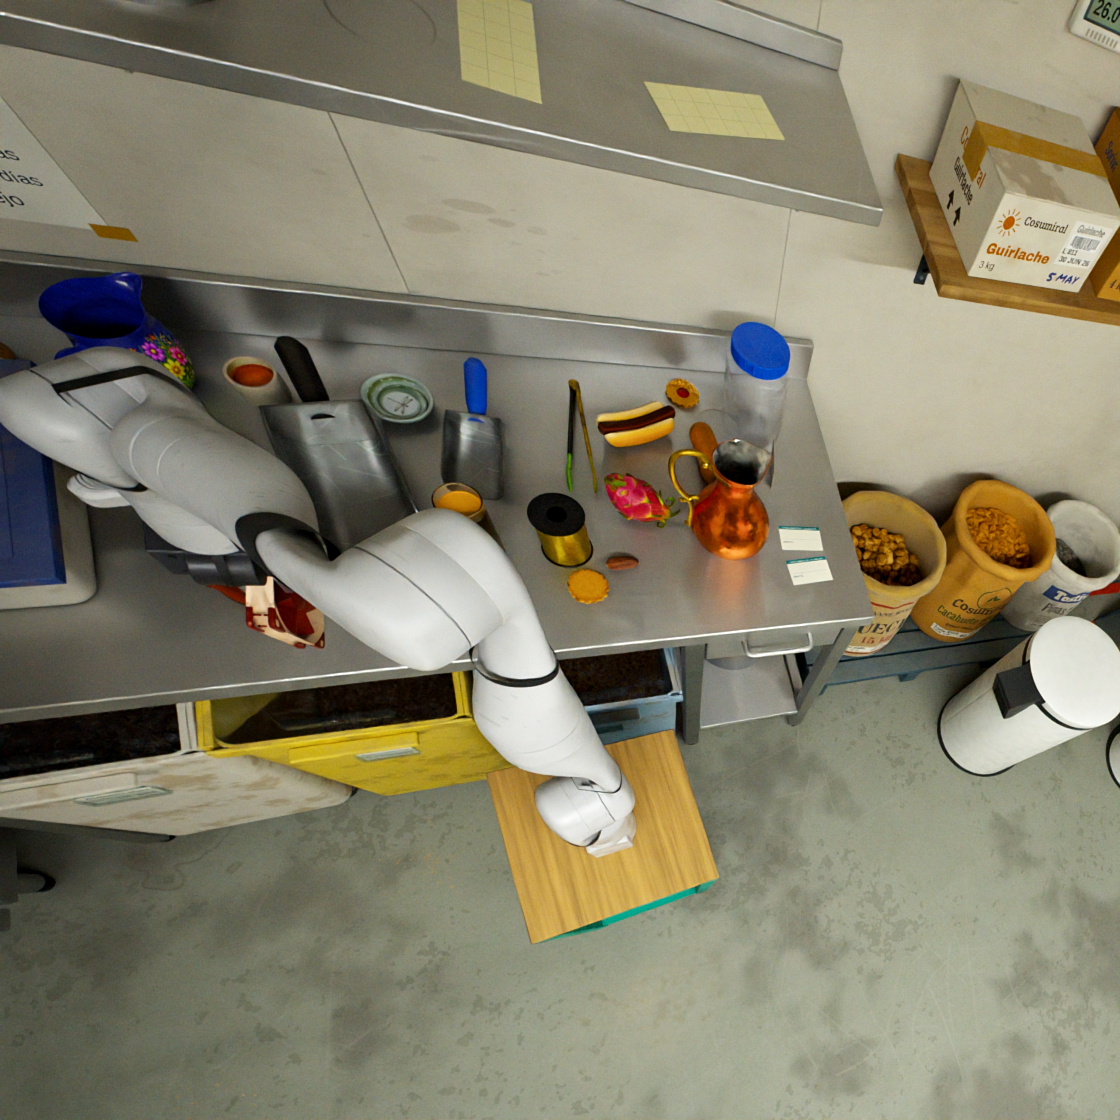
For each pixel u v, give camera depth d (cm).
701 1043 169.7
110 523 81.8
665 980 170.2
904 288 121.7
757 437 125.4
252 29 54.1
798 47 80.7
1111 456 207.1
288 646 85.9
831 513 127.7
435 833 158.3
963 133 89.3
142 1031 129.6
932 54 86.5
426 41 60.6
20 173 72.2
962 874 214.6
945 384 151.0
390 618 39.7
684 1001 170.7
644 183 91.6
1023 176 87.0
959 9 82.6
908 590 163.3
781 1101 173.7
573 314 106.8
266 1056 135.9
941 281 93.4
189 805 117.0
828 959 189.0
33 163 71.7
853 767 208.9
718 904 180.7
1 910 114.8
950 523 187.4
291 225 84.4
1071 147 94.3
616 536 108.4
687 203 95.9
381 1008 145.4
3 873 116.3
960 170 91.6
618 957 167.2
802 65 81.8
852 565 126.4
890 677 223.9
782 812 195.3
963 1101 194.1
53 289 76.7
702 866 109.9
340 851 149.9
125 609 80.2
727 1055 171.4
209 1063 132.2
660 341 115.2
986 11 83.6
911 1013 194.8
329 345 98.1
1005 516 194.0
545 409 109.4
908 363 141.0
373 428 95.2
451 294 98.8
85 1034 126.4
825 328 125.4
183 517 54.7
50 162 72.0
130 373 44.5
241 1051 134.6
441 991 150.6
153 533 59.0
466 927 155.8
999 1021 205.8
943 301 127.3
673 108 70.7
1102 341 152.3
